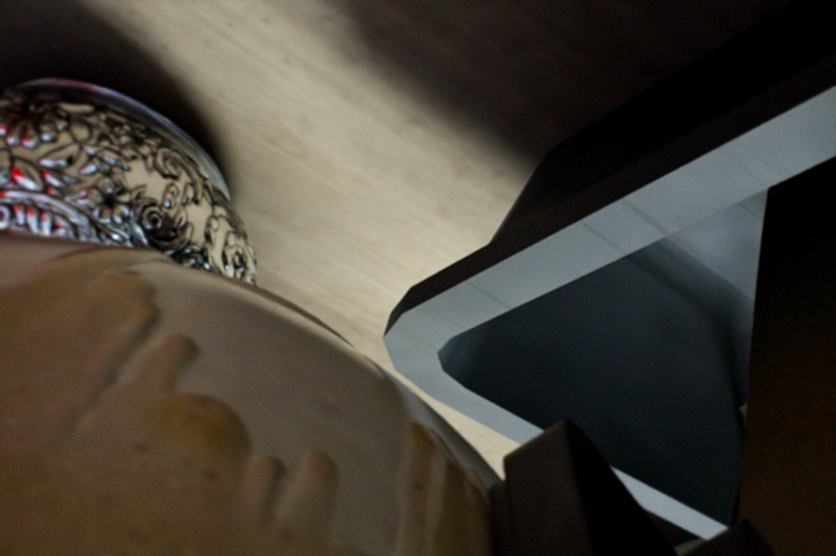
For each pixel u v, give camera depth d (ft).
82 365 0.196
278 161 0.721
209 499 0.180
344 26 0.600
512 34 0.580
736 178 0.412
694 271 0.711
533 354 0.640
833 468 0.465
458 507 0.233
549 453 0.231
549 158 0.618
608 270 0.684
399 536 0.207
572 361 0.655
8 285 0.216
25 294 0.212
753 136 0.390
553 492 0.218
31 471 0.165
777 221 0.592
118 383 0.197
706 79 0.518
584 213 0.455
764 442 0.513
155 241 0.617
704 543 0.224
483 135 0.657
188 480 0.181
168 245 0.624
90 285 0.227
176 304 0.237
